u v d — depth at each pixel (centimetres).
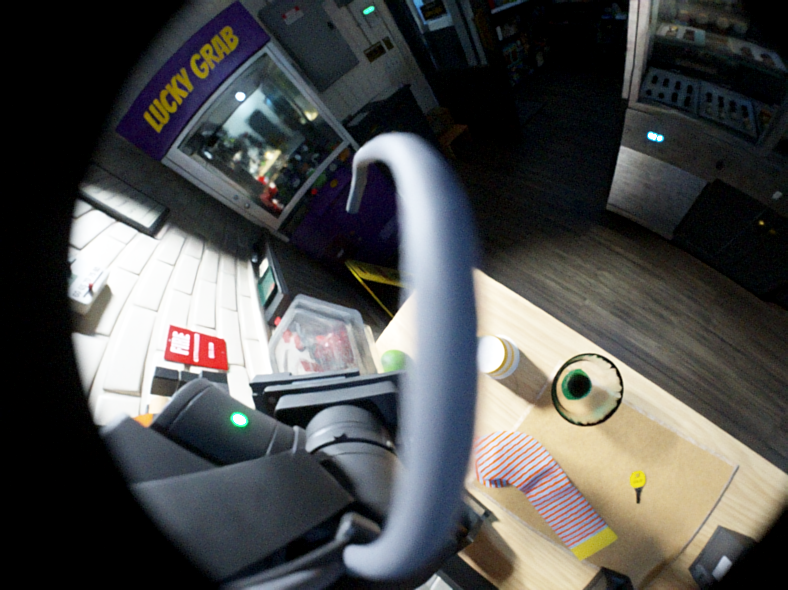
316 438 8.4
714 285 91.2
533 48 204.2
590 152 158.5
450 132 197.3
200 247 47.7
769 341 64.6
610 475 24.2
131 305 17.8
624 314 109.3
